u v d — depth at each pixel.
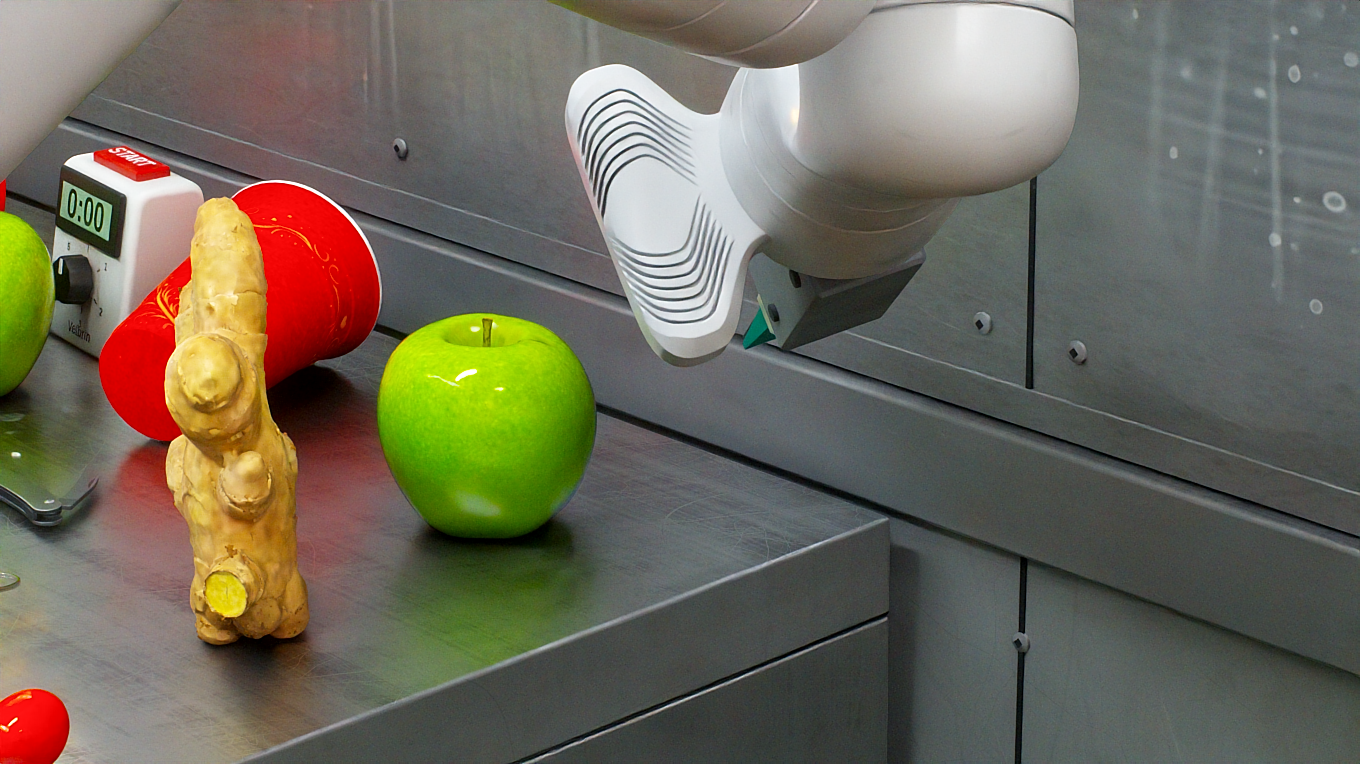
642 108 1.022
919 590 1.292
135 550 1.245
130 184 1.422
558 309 1.401
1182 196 1.159
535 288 1.408
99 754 1.085
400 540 1.252
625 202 1.013
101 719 1.109
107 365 1.342
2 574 1.218
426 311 1.466
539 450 1.223
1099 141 1.180
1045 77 0.847
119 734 1.099
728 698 1.232
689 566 1.228
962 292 1.244
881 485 1.286
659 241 1.011
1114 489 1.199
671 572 1.223
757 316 1.189
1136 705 1.224
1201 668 1.197
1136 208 1.175
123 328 1.332
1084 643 1.236
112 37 0.603
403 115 1.462
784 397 1.314
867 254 1.007
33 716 1.058
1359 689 1.146
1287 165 1.122
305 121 1.515
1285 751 1.177
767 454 1.328
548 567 1.227
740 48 0.793
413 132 1.460
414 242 1.462
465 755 1.149
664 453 1.334
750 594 1.227
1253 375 1.153
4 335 1.371
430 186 1.460
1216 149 1.143
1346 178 1.106
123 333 1.331
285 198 1.398
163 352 1.326
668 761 1.218
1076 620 1.236
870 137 0.849
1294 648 1.155
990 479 1.243
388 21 1.454
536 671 1.163
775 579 1.234
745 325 1.332
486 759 1.156
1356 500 1.131
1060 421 1.222
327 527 1.265
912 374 1.271
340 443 1.347
